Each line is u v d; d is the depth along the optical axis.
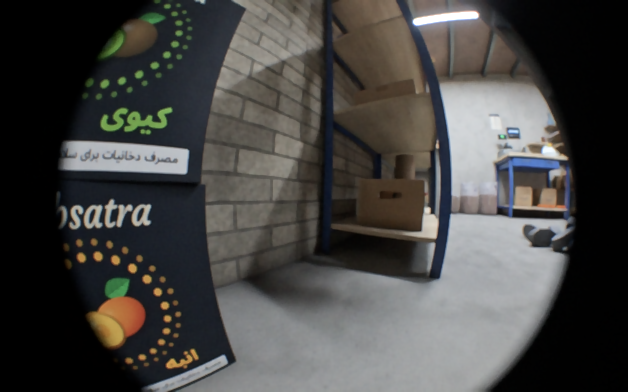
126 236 0.067
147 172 0.079
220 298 0.267
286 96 0.446
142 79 0.060
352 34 0.500
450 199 0.339
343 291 0.340
